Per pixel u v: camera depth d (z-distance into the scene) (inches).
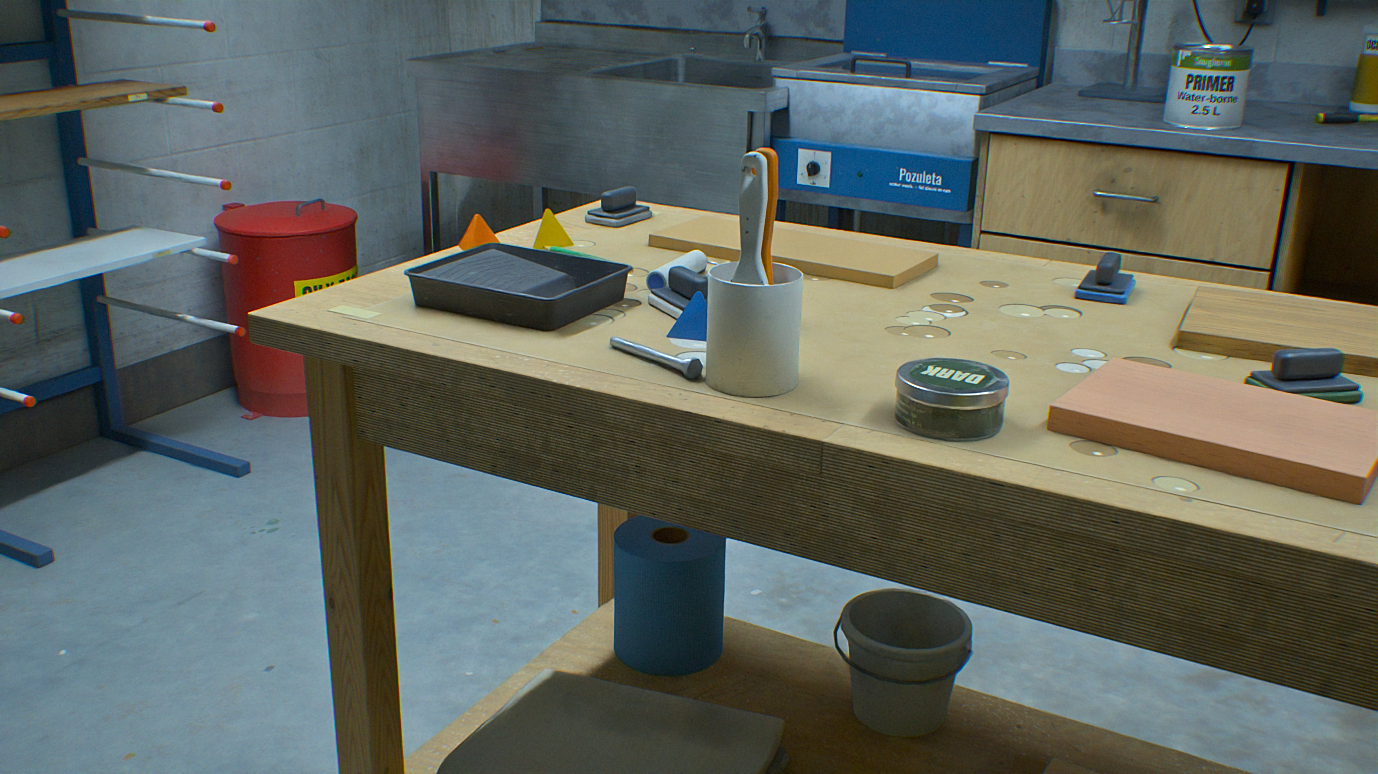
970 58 135.68
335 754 85.72
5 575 107.16
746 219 48.43
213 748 86.07
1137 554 43.70
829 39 145.02
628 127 132.47
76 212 126.13
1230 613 42.74
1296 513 40.90
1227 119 107.45
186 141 137.29
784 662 79.62
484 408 56.04
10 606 102.56
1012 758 71.08
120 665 95.06
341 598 63.31
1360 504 41.58
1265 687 95.29
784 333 49.06
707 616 77.64
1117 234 111.75
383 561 63.73
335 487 61.22
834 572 110.41
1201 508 41.18
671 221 76.51
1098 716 91.45
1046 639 100.96
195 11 135.26
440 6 167.43
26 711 89.53
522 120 138.56
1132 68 125.09
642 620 77.15
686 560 75.61
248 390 140.79
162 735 87.29
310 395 60.24
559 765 67.60
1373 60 113.88
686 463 51.68
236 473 125.72
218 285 144.56
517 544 114.07
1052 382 51.78
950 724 73.92
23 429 127.00
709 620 77.89
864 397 49.79
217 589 105.69
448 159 144.92
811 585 108.23
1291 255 109.89
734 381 49.50
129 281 134.39
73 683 92.79
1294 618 41.77
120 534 114.37
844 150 124.70
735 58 150.30
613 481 53.75
